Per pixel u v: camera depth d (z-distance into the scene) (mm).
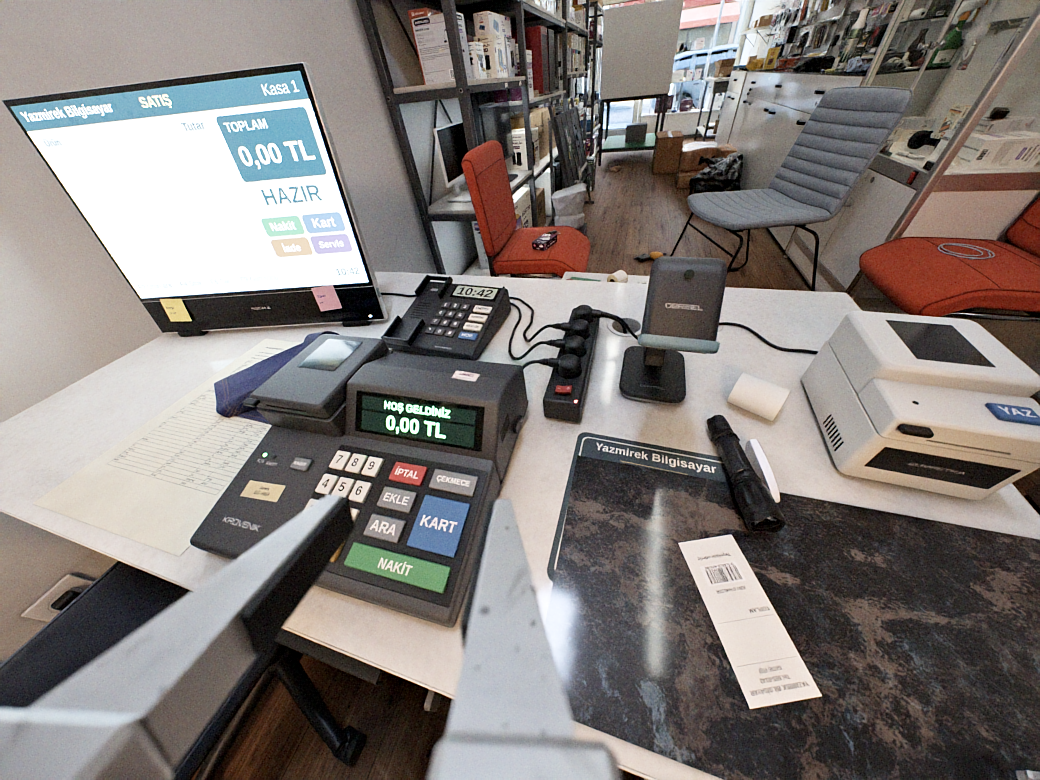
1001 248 1219
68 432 540
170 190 593
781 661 261
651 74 4360
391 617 309
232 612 58
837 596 290
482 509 332
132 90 522
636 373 506
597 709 251
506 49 1838
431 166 1877
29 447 521
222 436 502
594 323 572
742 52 5785
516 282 807
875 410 330
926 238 1328
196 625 56
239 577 65
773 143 2776
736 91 4129
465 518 321
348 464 373
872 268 1345
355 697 808
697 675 260
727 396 476
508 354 594
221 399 562
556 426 462
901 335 356
